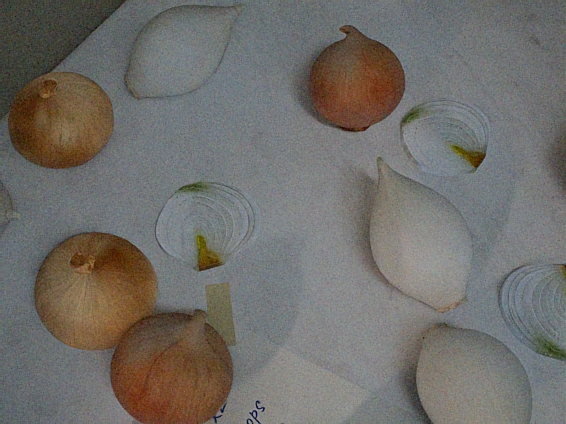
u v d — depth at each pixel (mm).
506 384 432
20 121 543
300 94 637
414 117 618
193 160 600
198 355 441
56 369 507
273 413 493
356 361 513
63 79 554
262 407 495
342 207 579
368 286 543
